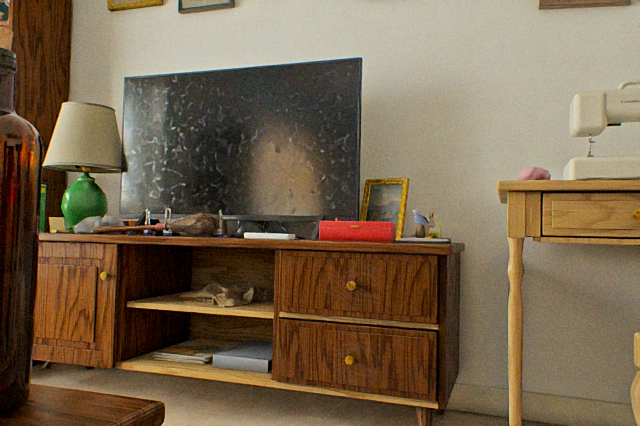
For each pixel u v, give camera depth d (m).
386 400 1.520
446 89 1.937
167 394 1.968
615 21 1.769
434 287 1.470
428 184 1.943
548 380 1.786
